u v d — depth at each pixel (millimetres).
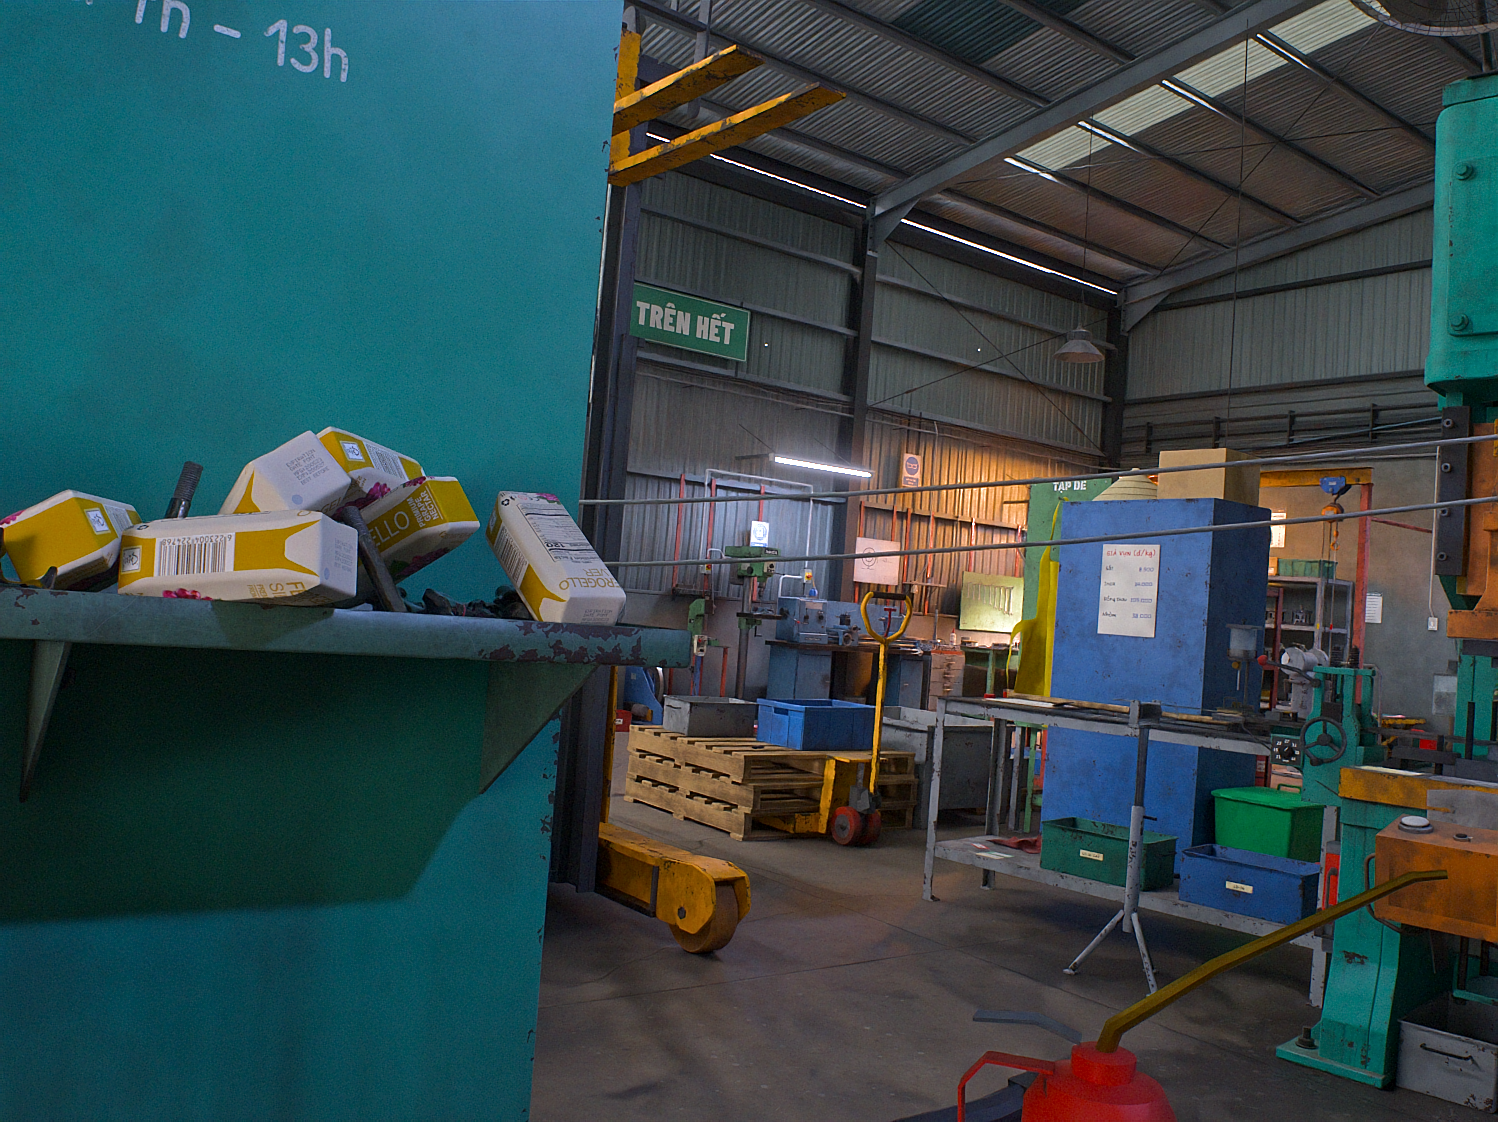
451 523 652
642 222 10809
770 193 11544
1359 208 12164
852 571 11991
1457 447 3254
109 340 664
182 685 688
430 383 774
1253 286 13293
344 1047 745
